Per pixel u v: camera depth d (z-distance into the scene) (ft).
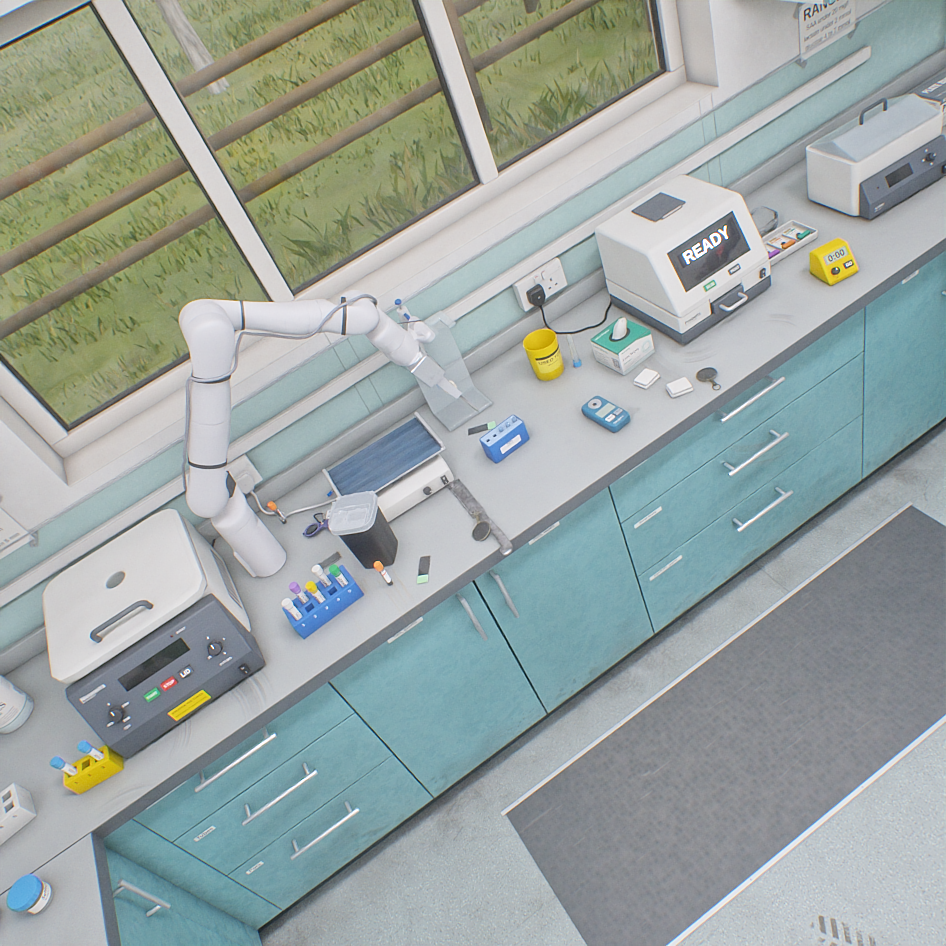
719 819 6.833
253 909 6.876
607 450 6.149
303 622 5.750
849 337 6.827
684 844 6.788
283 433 6.815
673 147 7.269
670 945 6.317
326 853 6.967
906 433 8.169
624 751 7.509
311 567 6.331
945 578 7.642
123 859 5.731
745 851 6.600
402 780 6.961
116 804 5.377
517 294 7.191
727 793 6.956
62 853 5.249
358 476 6.339
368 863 7.582
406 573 5.955
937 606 7.482
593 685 8.086
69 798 5.541
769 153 7.873
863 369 7.206
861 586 7.866
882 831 6.387
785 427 7.051
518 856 7.175
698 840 6.774
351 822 6.911
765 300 6.752
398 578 5.947
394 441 6.473
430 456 6.257
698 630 8.124
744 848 6.618
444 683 6.545
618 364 6.631
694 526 7.151
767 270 6.676
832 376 7.002
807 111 7.834
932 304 7.189
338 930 7.246
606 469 6.016
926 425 8.289
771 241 7.222
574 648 7.216
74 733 5.942
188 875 6.221
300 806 6.451
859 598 7.788
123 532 6.557
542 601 6.623
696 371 6.431
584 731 7.782
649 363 6.684
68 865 5.171
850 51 7.710
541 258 7.113
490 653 6.641
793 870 6.403
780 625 7.863
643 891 6.644
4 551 6.142
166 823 5.790
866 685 7.199
